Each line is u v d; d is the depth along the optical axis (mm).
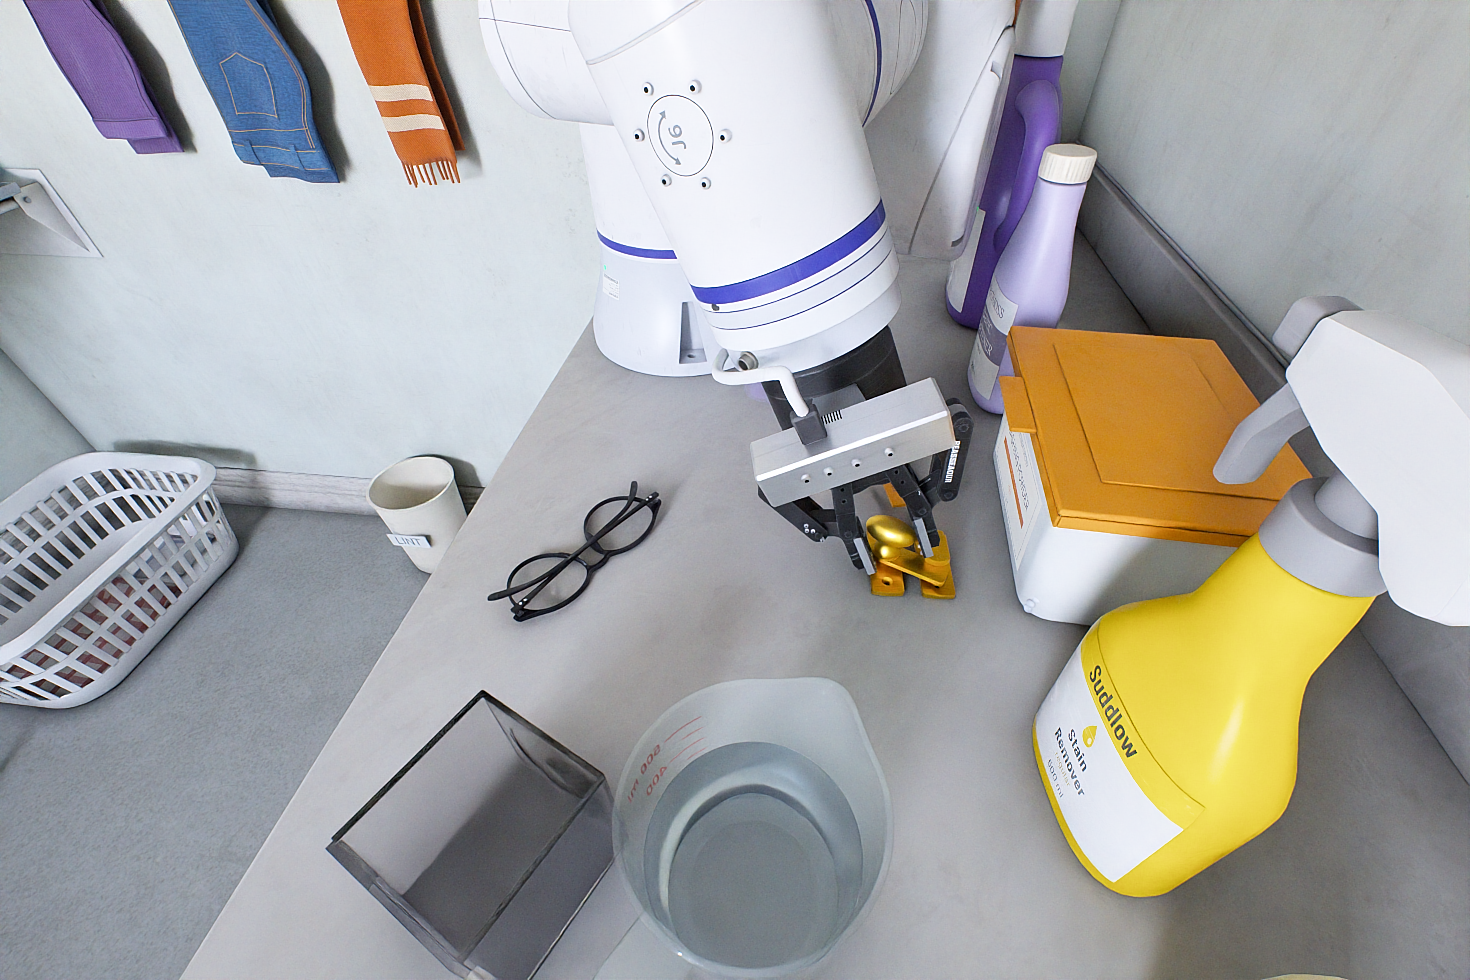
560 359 1356
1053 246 475
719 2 214
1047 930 286
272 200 1186
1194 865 259
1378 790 329
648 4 214
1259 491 333
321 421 1570
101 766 1264
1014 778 335
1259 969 275
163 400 1587
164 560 1451
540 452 540
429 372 1423
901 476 371
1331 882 298
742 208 252
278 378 1490
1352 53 458
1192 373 417
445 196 1141
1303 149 499
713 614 415
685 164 247
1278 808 227
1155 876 271
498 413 1482
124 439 1707
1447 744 341
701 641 400
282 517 1777
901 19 316
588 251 1180
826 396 314
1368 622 393
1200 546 335
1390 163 420
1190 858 253
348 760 346
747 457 532
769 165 243
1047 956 279
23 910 1083
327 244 1235
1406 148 409
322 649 1458
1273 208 527
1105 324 691
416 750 350
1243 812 226
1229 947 280
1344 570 181
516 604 404
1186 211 655
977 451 535
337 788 335
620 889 300
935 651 393
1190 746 231
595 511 487
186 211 1223
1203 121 637
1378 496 168
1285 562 192
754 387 608
